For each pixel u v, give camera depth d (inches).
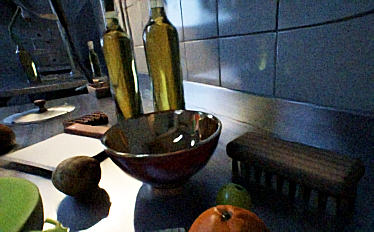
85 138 16.28
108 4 16.82
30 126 22.08
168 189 10.31
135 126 12.33
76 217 9.23
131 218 8.83
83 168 9.92
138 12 33.54
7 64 94.02
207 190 9.95
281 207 8.57
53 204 10.21
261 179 9.92
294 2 13.11
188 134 12.51
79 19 83.03
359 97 11.57
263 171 9.76
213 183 10.39
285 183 9.08
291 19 13.46
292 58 14.00
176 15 24.51
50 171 13.12
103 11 51.07
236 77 18.75
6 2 87.65
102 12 52.08
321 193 8.63
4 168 14.19
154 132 12.80
